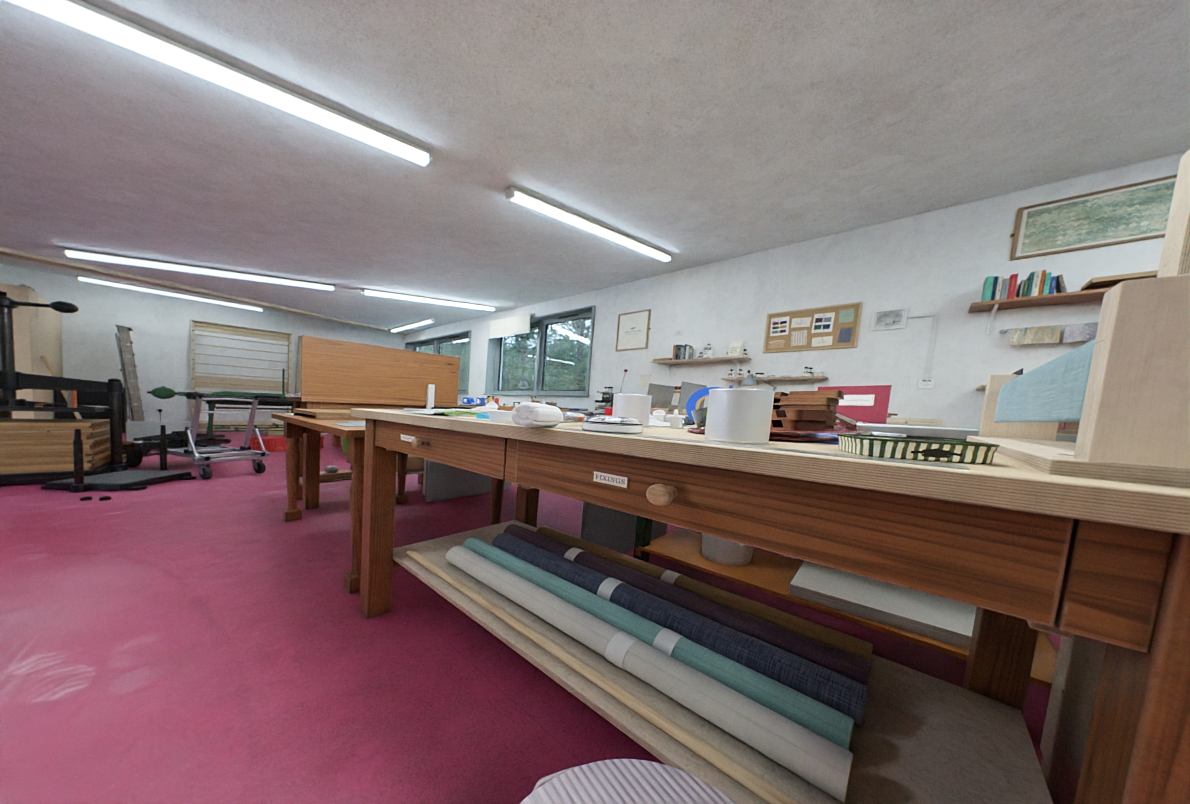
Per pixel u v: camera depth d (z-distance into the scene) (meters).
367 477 1.103
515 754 0.707
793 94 1.516
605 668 0.696
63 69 1.298
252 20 1.144
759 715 0.541
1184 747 0.217
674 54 1.310
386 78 1.377
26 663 0.881
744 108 1.588
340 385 2.195
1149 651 0.228
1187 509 0.198
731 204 2.489
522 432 0.570
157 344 5.878
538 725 0.773
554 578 0.953
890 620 0.938
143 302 5.727
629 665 0.665
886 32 1.249
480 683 0.882
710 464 0.373
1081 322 2.250
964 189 2.374
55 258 3.112
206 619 1.082
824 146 1.874
